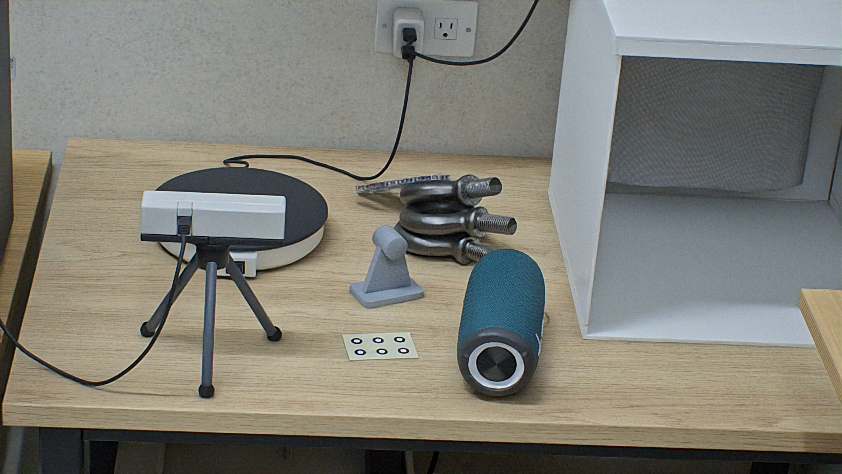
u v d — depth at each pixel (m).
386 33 2.392
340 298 2.123
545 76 2.436
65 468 1.970
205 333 1.932
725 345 2.094
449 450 1.995
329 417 1.923
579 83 2.175
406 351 2.034
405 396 1.960
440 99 2.443
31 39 2.381
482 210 2.190
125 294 2.098
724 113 2.305
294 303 2.107
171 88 2.419
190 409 1.912
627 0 2.011
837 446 1.967
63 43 2.385
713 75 2.269
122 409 1.907
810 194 2.399
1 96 2.086
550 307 2.139
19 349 1.986
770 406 1.993
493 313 1.952
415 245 2.203
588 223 2.075
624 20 1.961
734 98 2.292
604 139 1.998
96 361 1.976
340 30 2.395
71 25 2.375
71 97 2.417
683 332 2.102
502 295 1.983
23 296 2.538
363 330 2.068
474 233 2.182
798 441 1.962
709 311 2.146
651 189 2.385
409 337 2.059
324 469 2.445
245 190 2.250
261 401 1.934
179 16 2.377
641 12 1.984
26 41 2.382
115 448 2.554
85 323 2.040
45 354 1.981
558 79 2.439
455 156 2.457
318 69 2.417
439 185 2.203
